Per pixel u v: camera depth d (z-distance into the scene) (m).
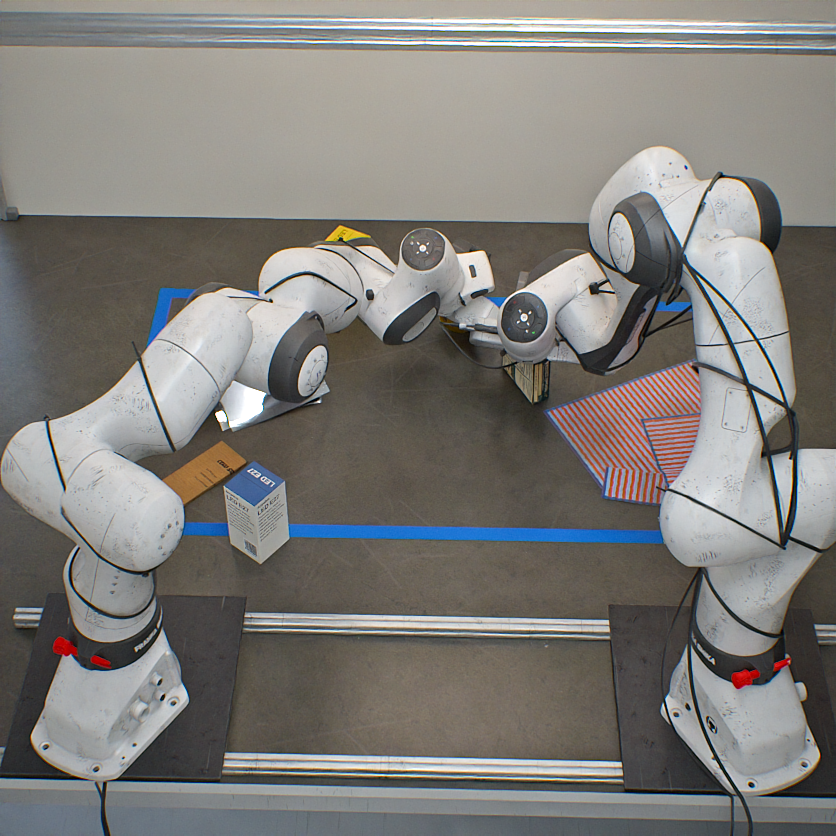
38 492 1.689
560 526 2.182
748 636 1.767
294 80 2.574
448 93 2.582
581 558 2.135
